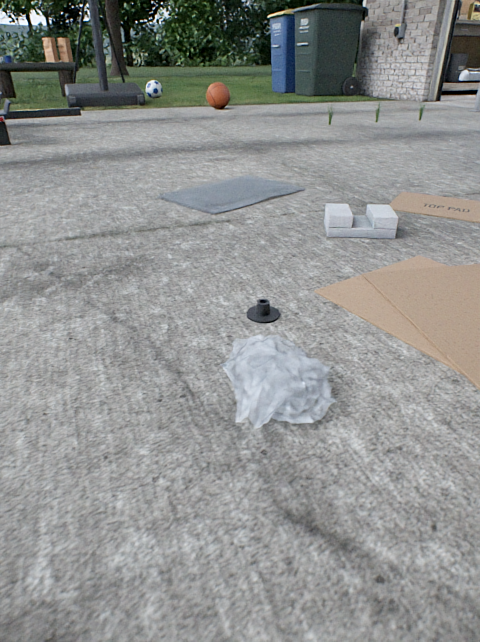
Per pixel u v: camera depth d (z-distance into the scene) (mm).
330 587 395
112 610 379
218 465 516
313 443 546
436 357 695
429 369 676
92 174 1864
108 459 524
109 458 526
